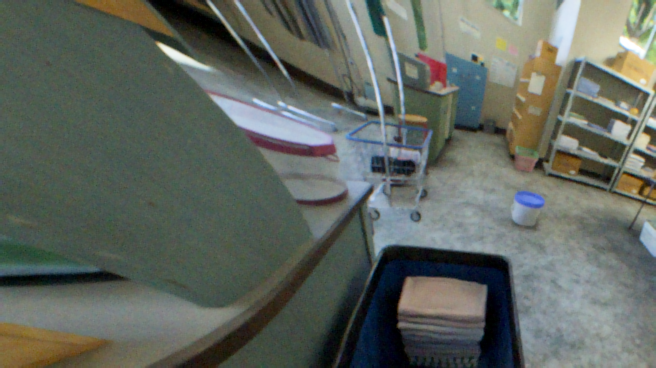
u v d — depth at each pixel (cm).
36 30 26.1
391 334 91.9
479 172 321.1
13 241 33.0
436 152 289.3
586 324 179.3
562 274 211.8
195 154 30.5
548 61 298.7
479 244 206.0
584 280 215.6
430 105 245.3
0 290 30.4
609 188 453.9
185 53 31.2
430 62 257.1
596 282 219.2
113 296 31.3
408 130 259.6
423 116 252.3
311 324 50.6
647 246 307.6
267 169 36.7
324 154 50.3
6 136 24.3
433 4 362.7
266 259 36.9
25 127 24.8
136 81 28.7
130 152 27.5
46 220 24.8
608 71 281.1
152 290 32.5
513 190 306.7
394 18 375.8
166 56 30.6
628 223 349.2
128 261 27.0
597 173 446.4
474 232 216.1
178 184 29.3
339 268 62.8
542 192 330.2
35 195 24.6
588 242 266.7
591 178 428.0
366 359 66.8
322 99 377.5
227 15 369.2
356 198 62.3
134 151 27.7
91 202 25.9
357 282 77.2
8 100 24.6
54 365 26.7
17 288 30.7
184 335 29.5
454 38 388.0
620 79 319.4
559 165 385.7
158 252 28.1
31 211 24.5
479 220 232.4
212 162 31.5
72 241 25.4
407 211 209.5
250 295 34.7
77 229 25.5
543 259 218.5
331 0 357.7
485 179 308.7
